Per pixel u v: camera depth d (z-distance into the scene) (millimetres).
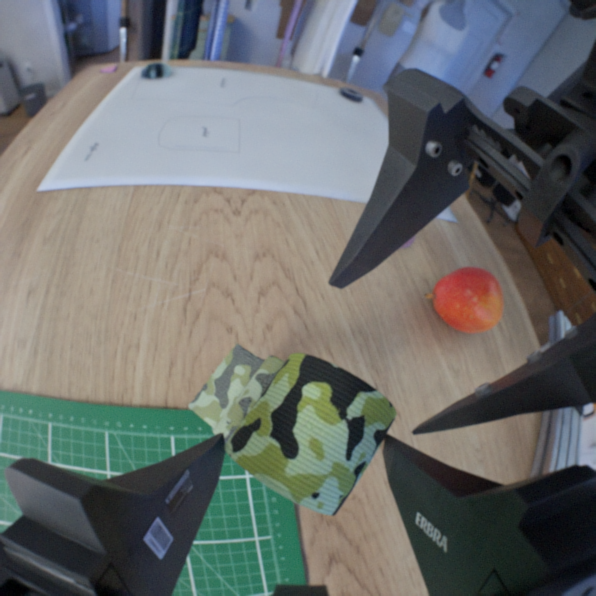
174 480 68
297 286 265
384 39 2038
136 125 326
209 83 446
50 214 222
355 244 107
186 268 242
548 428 253
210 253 256
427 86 78
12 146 248
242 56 2076
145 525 51
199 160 316
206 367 206
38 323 173
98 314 197
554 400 52
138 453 157
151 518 54
